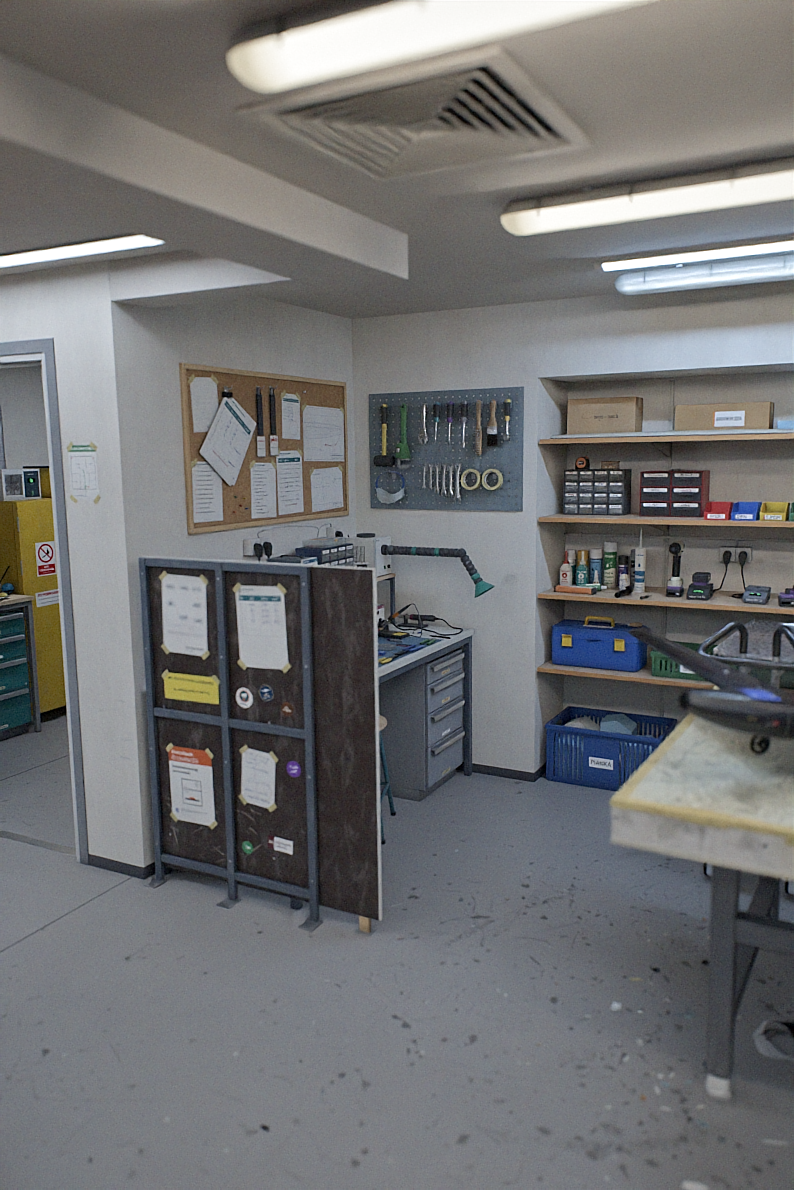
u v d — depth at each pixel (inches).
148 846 146.31
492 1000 112.58
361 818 126.11
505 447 178.39
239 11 58.80
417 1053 102.92
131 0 57.36
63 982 118.00
